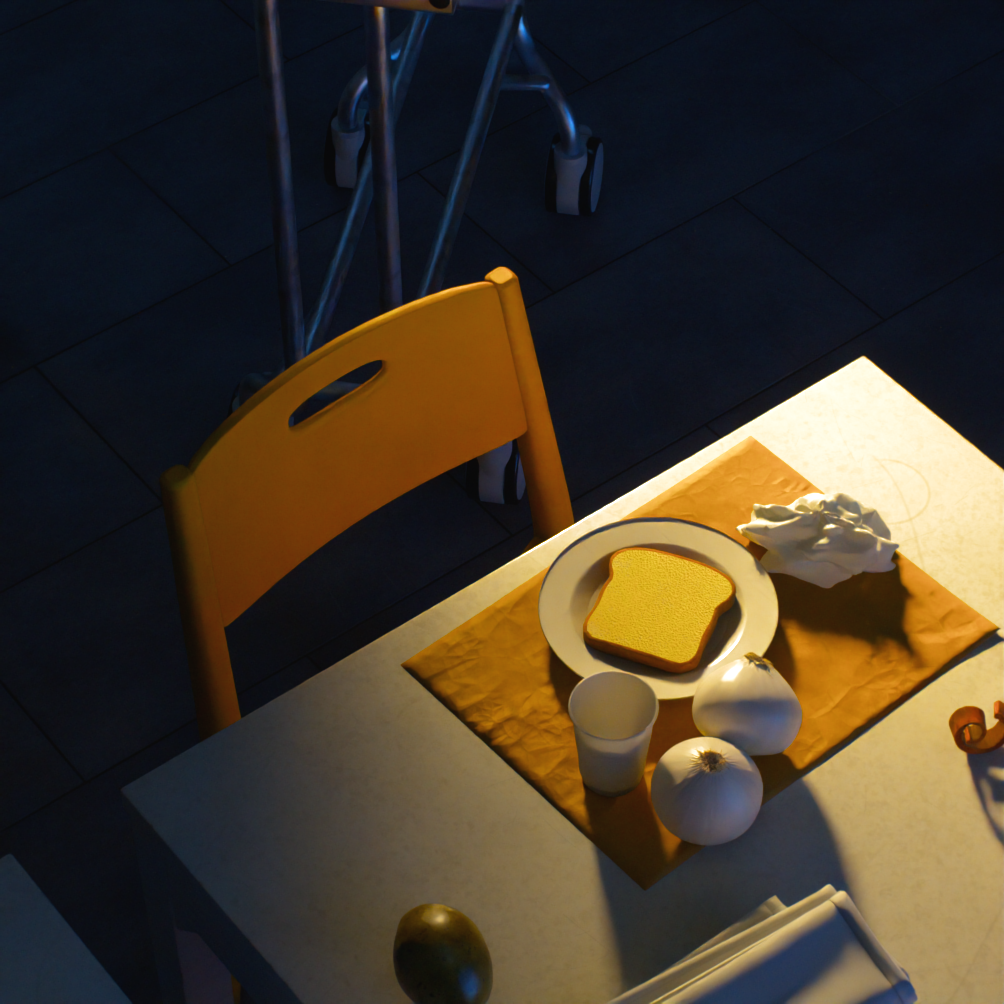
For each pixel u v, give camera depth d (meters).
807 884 2.330
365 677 2.476
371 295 3.878
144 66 4.200
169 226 3.972
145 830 2.392
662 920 2.309
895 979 2.184
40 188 4.026
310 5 4.290
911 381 3.763
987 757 2.413
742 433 2.662
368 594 3.530
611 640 2.470
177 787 2.400
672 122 4.107
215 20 4.269
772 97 4.142
